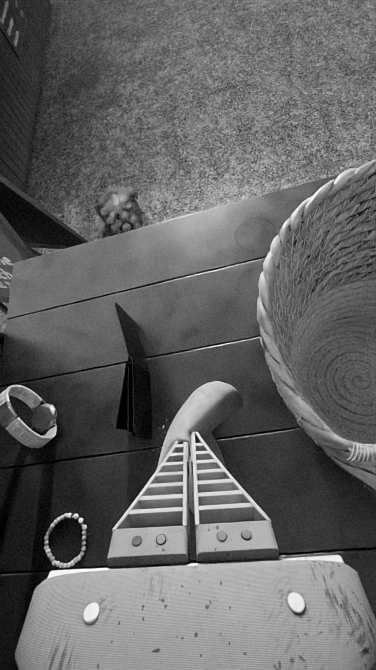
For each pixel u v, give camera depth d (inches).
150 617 3.90
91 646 3.68
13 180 79.70
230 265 18.15
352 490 12.57
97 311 19.17
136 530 5.19
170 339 17.21
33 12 112.20
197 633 3.70
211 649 3.55
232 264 18.10
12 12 95.66
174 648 3.59
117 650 3.62
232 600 3.99
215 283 17.88
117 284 19.59
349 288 12.15
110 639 3.72
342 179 8.02
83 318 19.23
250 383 15.21
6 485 16.28
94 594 4.21
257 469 13.71
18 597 14.06
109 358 17.69
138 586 4.25
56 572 4.87
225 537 4.91
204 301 17.60
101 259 20.73
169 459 7.05
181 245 19.53
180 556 4.79
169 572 4.38
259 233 18.44
